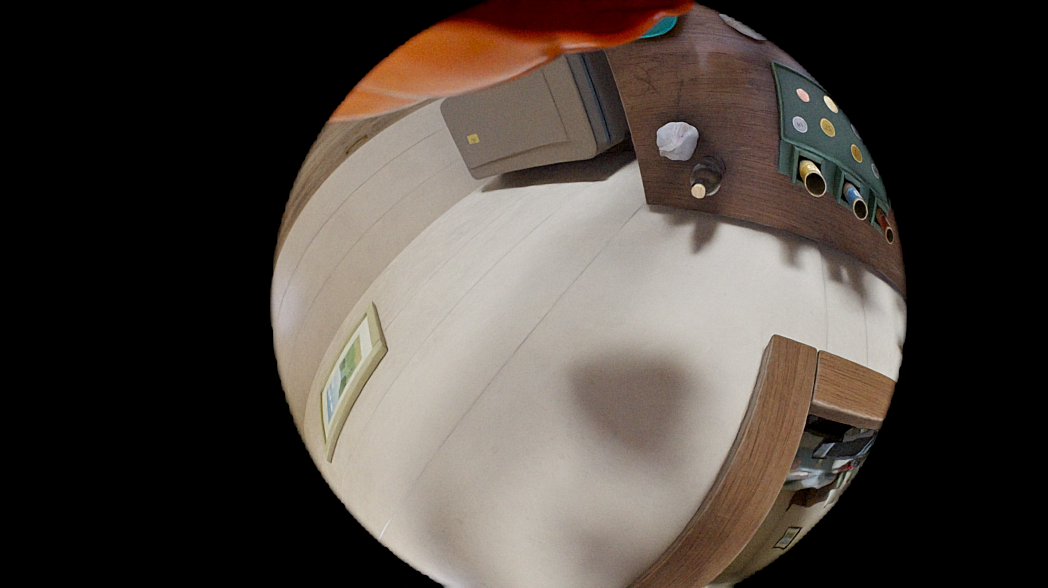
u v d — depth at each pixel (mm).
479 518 151
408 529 125
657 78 212
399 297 517
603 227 415
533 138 546
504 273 409
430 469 196
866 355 123
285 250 259
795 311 205
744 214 298
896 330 89
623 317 275
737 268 271
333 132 346
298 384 359
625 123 540
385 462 204
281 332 267
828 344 163
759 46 75
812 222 222
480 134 622
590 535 131
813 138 137
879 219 91
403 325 416
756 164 230
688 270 293
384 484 176
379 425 254
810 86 69
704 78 178
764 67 107
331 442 214
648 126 284
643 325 260
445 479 186
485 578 90
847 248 193
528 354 277
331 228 506
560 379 244
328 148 386
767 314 217
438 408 255
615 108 490
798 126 142
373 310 491
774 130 175
